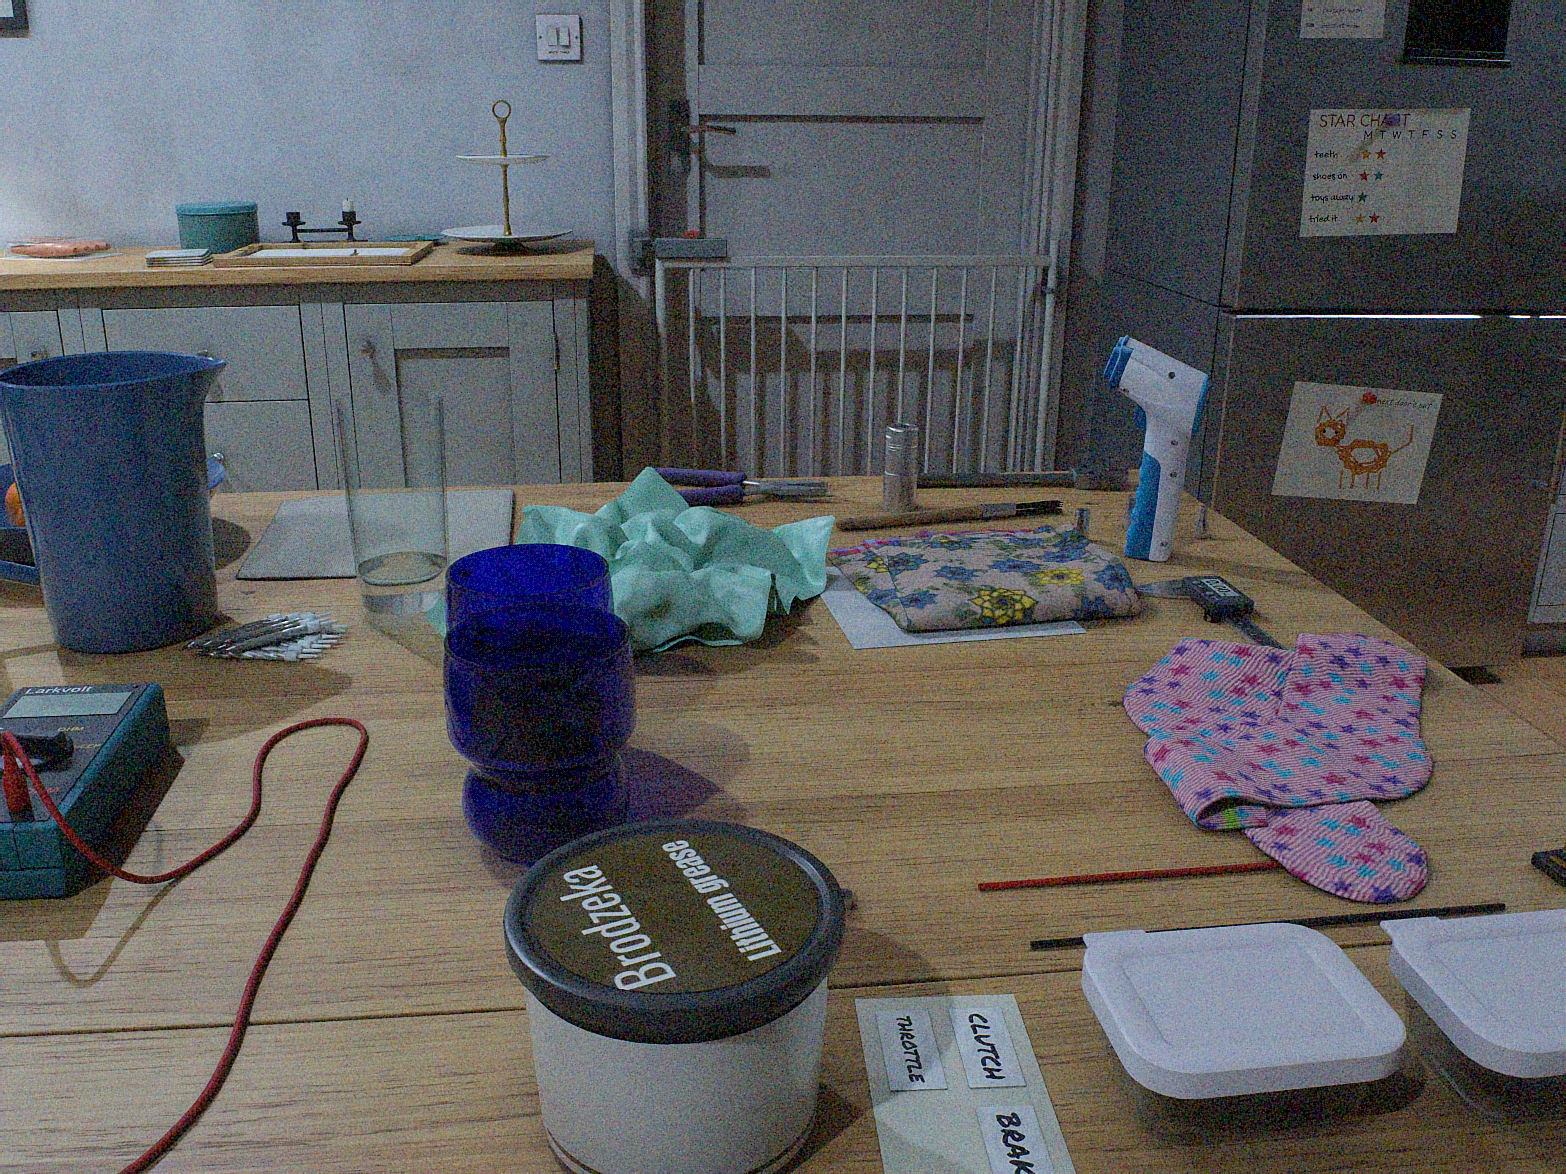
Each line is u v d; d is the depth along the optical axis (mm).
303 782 677
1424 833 636
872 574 964
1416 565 2536
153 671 806
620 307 2870
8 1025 493
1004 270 3041
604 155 2779
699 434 3083
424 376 2466
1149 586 953
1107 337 2926
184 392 811
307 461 2483
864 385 3106
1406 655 806
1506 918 491
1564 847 600
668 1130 400
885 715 758
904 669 820
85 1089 462
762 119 2881
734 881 443
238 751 709
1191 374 966
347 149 2713
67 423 771
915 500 1134
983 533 1057
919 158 2949
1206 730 731
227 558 1007
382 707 762
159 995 513
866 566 981
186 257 2364
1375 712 750
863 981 528
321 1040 490
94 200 2683
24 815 569
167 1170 427
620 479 3015
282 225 2746
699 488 1196
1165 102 2569
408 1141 442
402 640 857
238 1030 490
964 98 2904
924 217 2993
